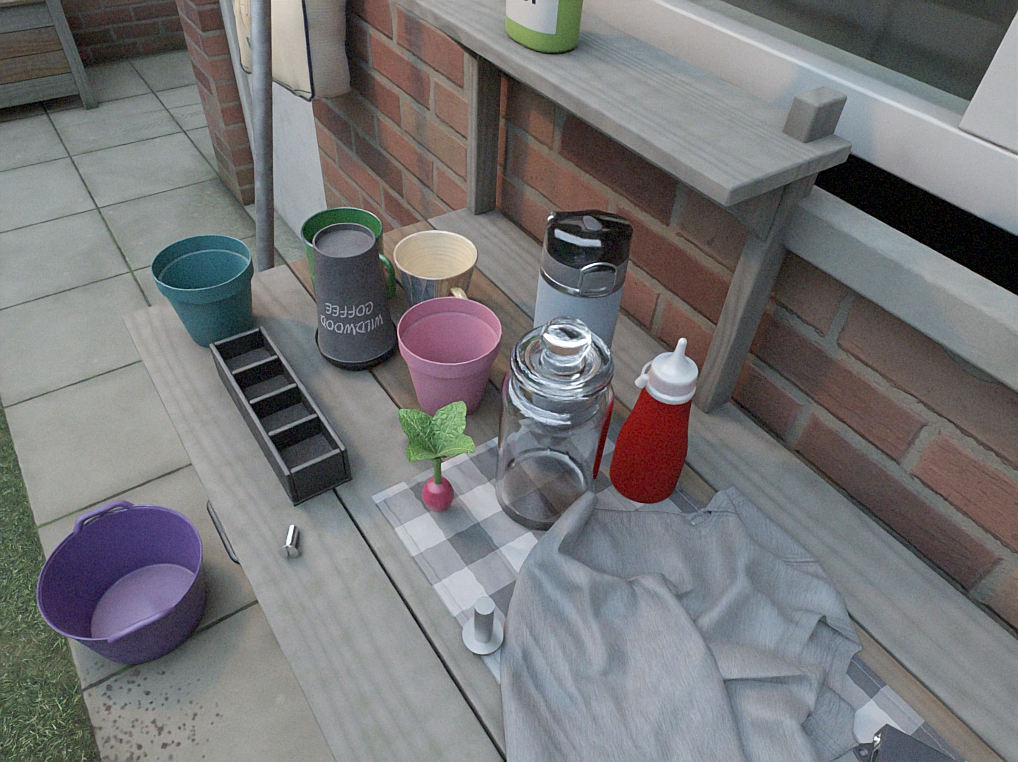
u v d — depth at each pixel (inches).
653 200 33.21
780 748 21.79
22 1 109.79
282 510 27.91
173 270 33.54
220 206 104.33
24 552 63.62
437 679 23.52
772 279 27.89
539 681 23.34
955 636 25.35
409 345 31.02
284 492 28.51
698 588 25.70
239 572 63.08
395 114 52.00
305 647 24.10
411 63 47.22
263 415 29.91
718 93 25.75
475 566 26.49
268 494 28.41
